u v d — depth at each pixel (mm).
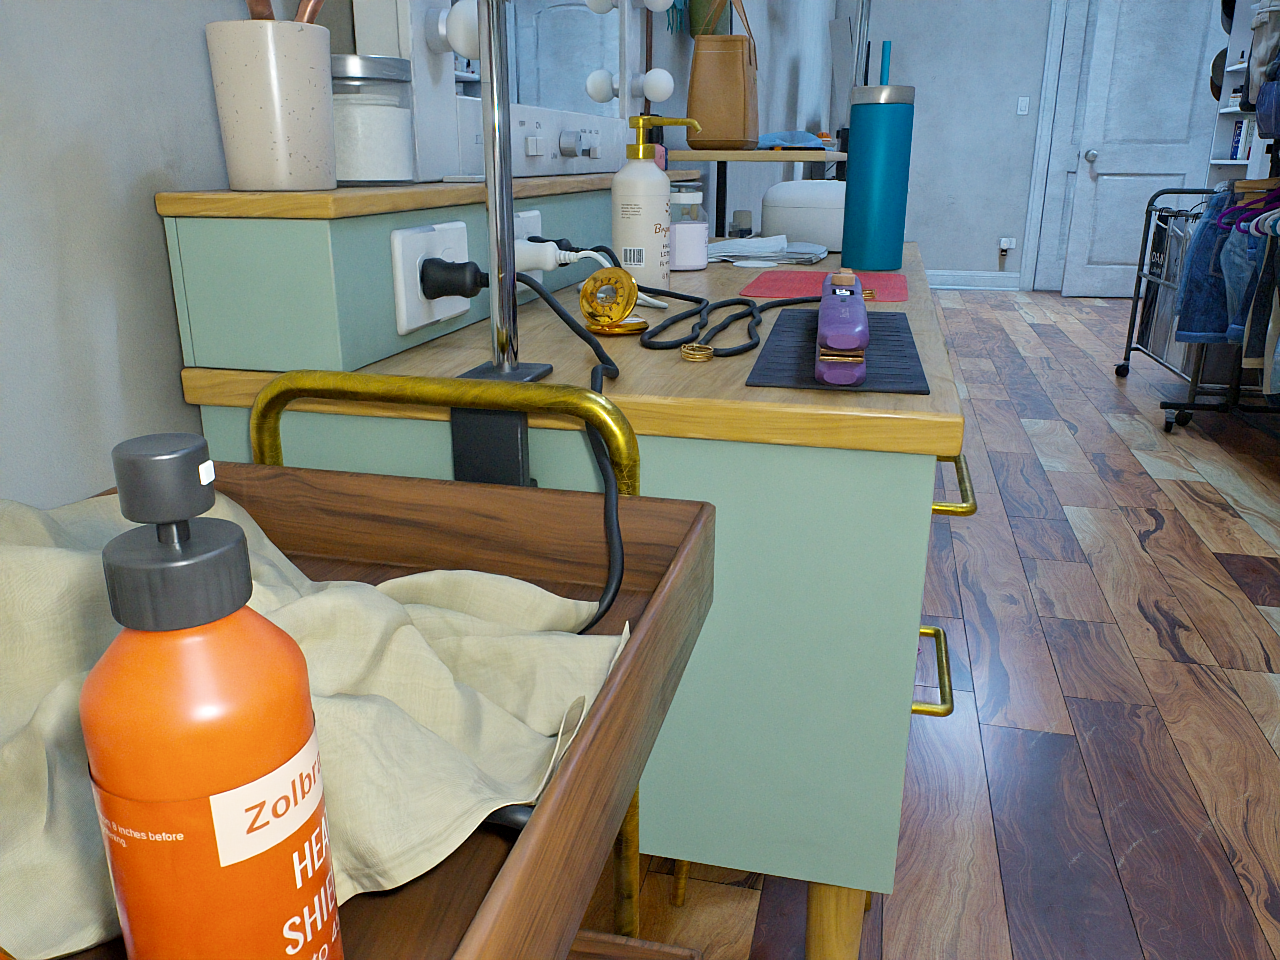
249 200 573
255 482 543
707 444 562
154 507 183
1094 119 6222
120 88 595
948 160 6749
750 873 1273
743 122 1701
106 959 271
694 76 1695
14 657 304
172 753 184
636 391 562
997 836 1343
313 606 311
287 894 205
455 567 528
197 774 187
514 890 230
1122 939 1164
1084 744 1554
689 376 600
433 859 268
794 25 4227
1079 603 2049
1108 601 2058
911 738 1571
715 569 584
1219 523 2500
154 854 190
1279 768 1492
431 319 698
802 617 580
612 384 579
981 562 2256
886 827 609
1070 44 6365
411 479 520
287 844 203
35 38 533
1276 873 1271
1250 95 2864
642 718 353
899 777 596
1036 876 1267
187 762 185
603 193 1110
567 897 273
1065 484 2797
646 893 1238
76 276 574
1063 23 6328
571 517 502
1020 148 6619
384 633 321
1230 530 2453
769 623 586
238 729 189
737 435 545
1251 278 2889
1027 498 2681
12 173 526
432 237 690
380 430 610
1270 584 2140
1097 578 2171
